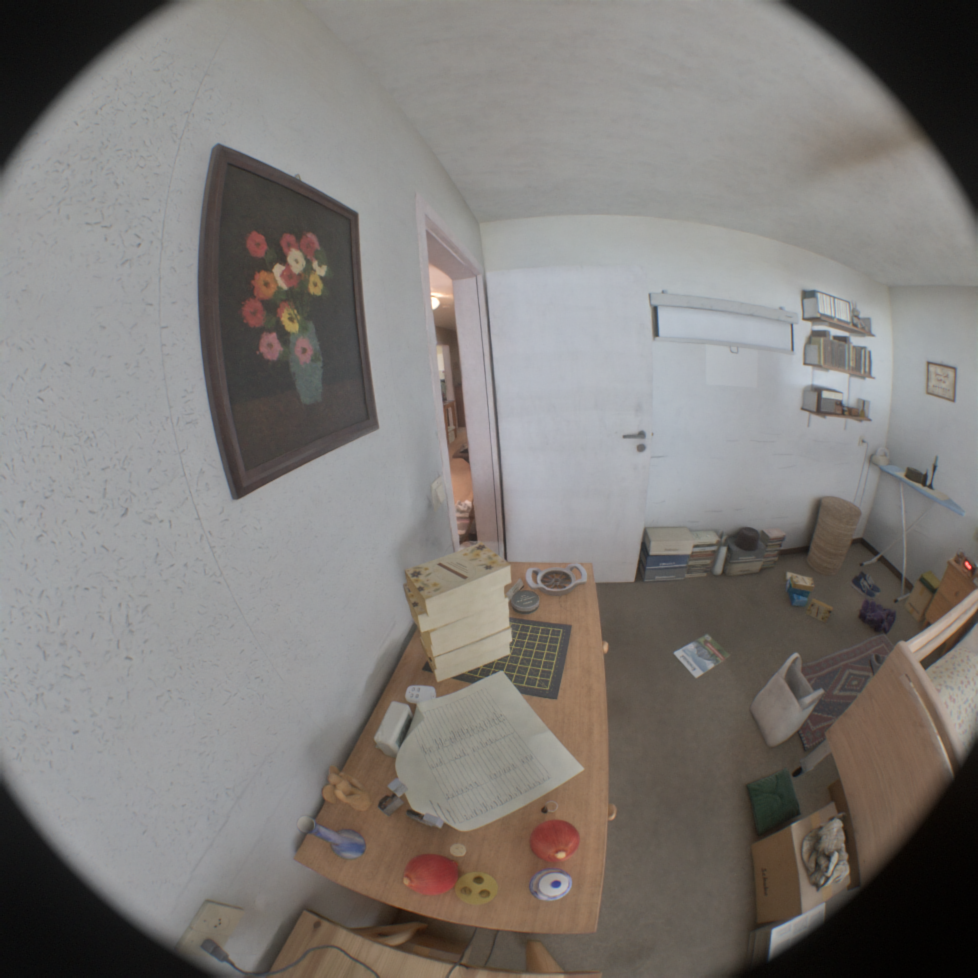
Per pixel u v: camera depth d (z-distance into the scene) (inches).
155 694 6.53
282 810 10.07
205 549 10.74
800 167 16.59
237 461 12.34
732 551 70.62
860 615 37.69
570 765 15.61
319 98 11.16
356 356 22.06
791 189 23.55
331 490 20.14
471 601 23.09
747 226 45.34
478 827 11.94
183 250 7.85
